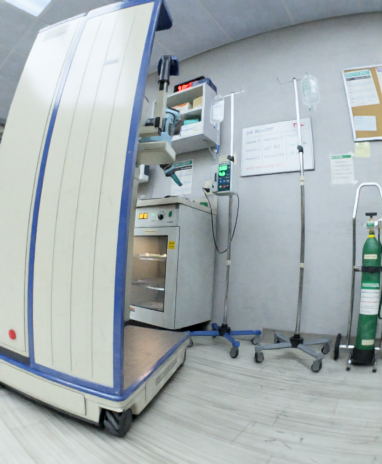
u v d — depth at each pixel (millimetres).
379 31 1458
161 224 1780
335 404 833
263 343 1732
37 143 776
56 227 720
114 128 717
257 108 2009
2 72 2440
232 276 1973
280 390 1009
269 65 1982
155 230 1792
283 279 1762
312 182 1723
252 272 1892
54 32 856
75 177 725
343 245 1569
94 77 762
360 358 1169
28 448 483
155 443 632
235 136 2093
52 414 685
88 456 523
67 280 694
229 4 1763
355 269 1353
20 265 736
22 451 463
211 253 2021
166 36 2191
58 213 724
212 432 708
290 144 1825
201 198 2202
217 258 2059
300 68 1829
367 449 520
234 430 720
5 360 707
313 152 1729
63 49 820
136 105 708
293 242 1755
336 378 1078
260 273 1858
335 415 753
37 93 814
